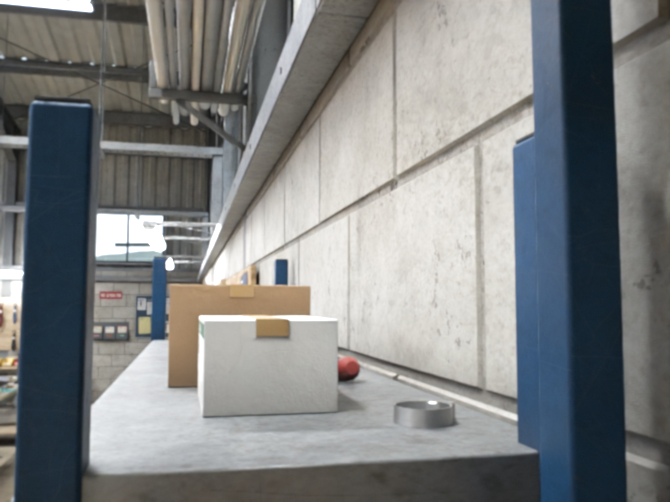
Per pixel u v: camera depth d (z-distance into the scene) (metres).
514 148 0.393
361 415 0.473
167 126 11.858
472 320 0.546
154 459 0.337
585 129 0.308
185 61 2.458
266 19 2.908
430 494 0.342
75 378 0.304
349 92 0.992
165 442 0.378
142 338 11.827
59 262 0.307
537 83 0.330
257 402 0.470
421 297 0.667
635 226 0.348
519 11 0.477
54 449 0.300
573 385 0.297
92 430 0.412
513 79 0.484
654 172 0.334
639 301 0.343
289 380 0.476
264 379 0.472
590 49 0.312
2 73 10.224
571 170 0.305
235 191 2.331
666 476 0.320
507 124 0.500
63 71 9.919
